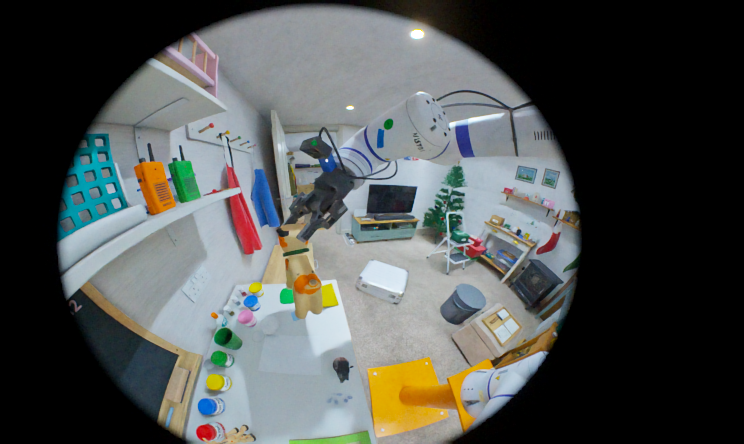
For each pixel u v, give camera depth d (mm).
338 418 174
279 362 336
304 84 634
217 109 236
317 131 1674
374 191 2020
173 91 100
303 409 201
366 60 356
